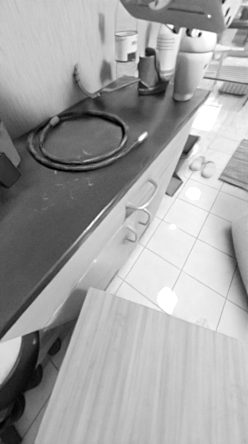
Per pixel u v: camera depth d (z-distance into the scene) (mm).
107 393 190
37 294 189
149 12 255
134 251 1097
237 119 1933
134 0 229
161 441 169
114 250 502
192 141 1513
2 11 258
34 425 692
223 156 1579
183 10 220
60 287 271
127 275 1012
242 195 1302
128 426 175
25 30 293
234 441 166
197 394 185
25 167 299
